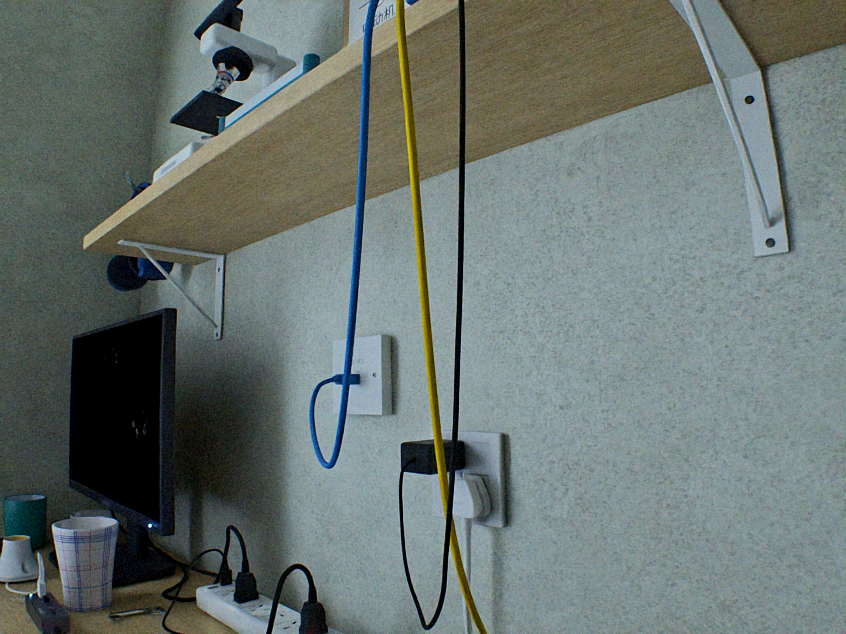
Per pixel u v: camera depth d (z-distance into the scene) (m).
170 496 0.708
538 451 0.497
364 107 0.346
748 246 0.388
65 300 1.096
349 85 0.421
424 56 0.384
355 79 0.413
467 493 0.505
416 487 0.594
